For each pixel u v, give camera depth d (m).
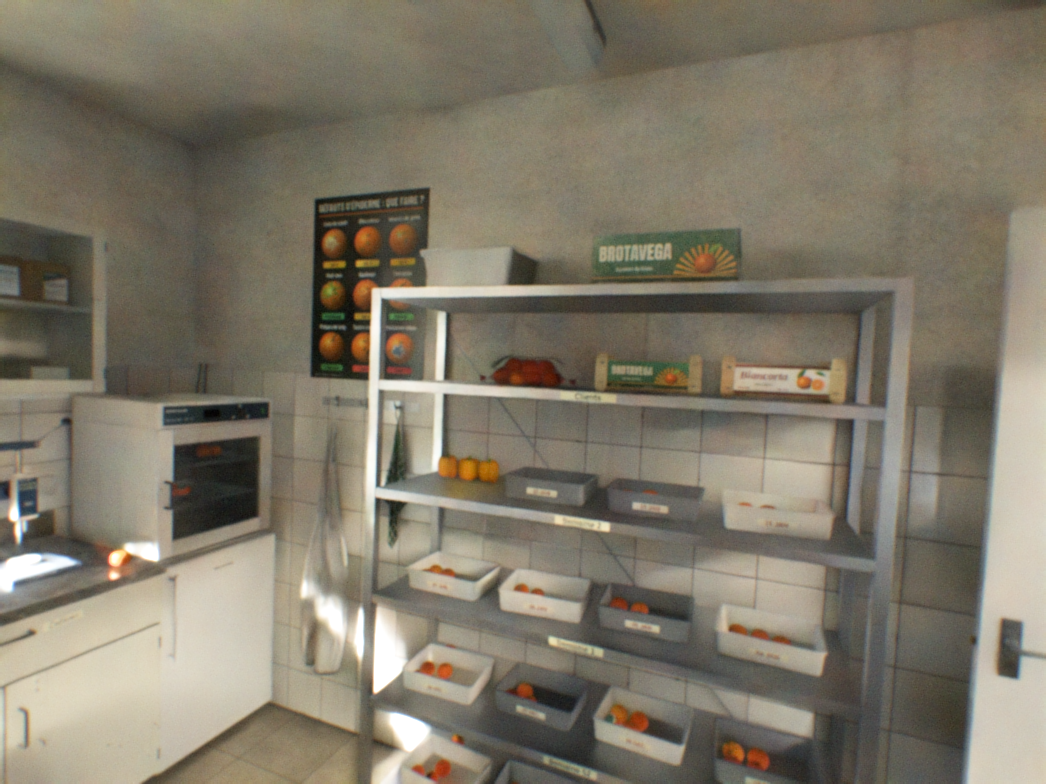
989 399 1.581
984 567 1.425
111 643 1.884
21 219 1.850
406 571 2.362
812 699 1.366
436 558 2.102
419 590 1.914
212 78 2.093
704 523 1.578
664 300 1.597
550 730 1.755
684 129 1.878
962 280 1.597
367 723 1.893
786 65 1.754
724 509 1.536
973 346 1.592
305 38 1.808
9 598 1.671
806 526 1.466
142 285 2.567
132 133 2.487
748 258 1.813
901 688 1.683
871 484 1.698
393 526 2.329
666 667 1.501
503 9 1.620
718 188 1.842
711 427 1.871
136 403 2.122
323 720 2.563
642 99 1.928
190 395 2.577
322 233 2.477
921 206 1.630
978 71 1.569
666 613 1.802
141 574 1.937
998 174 1.559
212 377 2.774
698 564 1.901
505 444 2.166
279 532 2.633
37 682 1.690
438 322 2.222
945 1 1.507
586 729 1.768
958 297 1.602
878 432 1.686
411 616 2.359
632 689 2.002
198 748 2.344
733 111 1.818
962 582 1.617
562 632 1.650
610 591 1.865
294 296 2.557
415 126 2.282
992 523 1.410
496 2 1.591
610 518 1.588
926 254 1.628
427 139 2.262
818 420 1.748
